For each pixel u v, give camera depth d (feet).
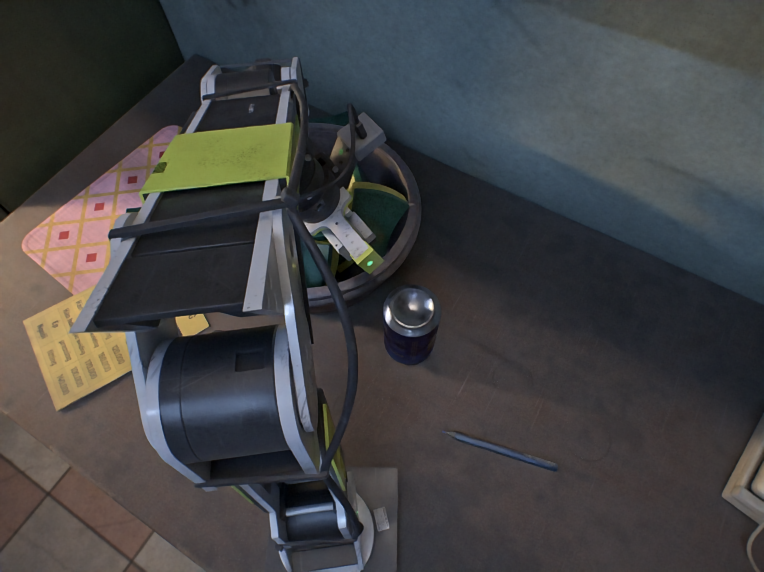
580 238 2.367
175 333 0.773
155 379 0.645
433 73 2.172
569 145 2.089
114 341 2.140
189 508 1.842
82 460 1.927
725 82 1.571
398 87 2.352
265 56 2.702
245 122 0.990
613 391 2.023
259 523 1.815
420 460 1.909
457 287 2.254
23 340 2.164
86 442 1.958
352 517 0.975
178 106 2.816
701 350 2.098
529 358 2.093
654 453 1.909
